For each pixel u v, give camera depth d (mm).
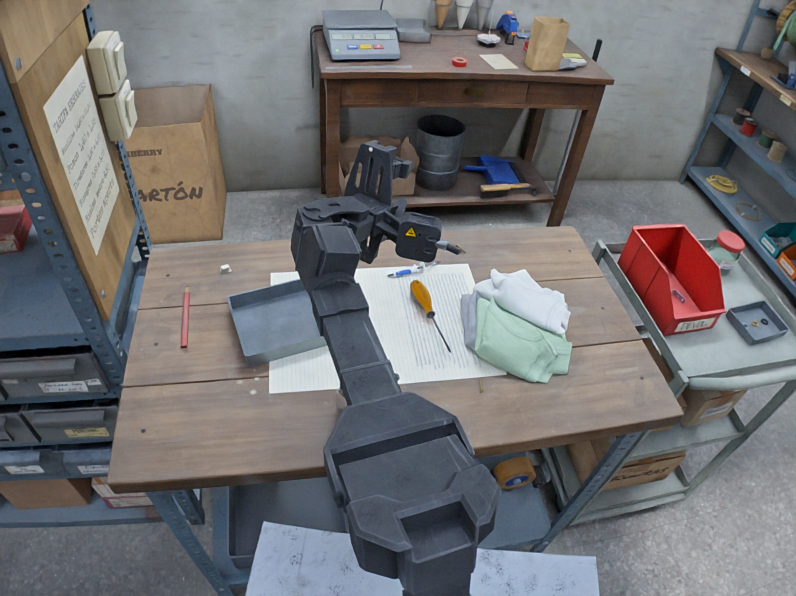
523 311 991
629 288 1207
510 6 2332
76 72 791
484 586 674
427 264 1131
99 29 2085
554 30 1934
